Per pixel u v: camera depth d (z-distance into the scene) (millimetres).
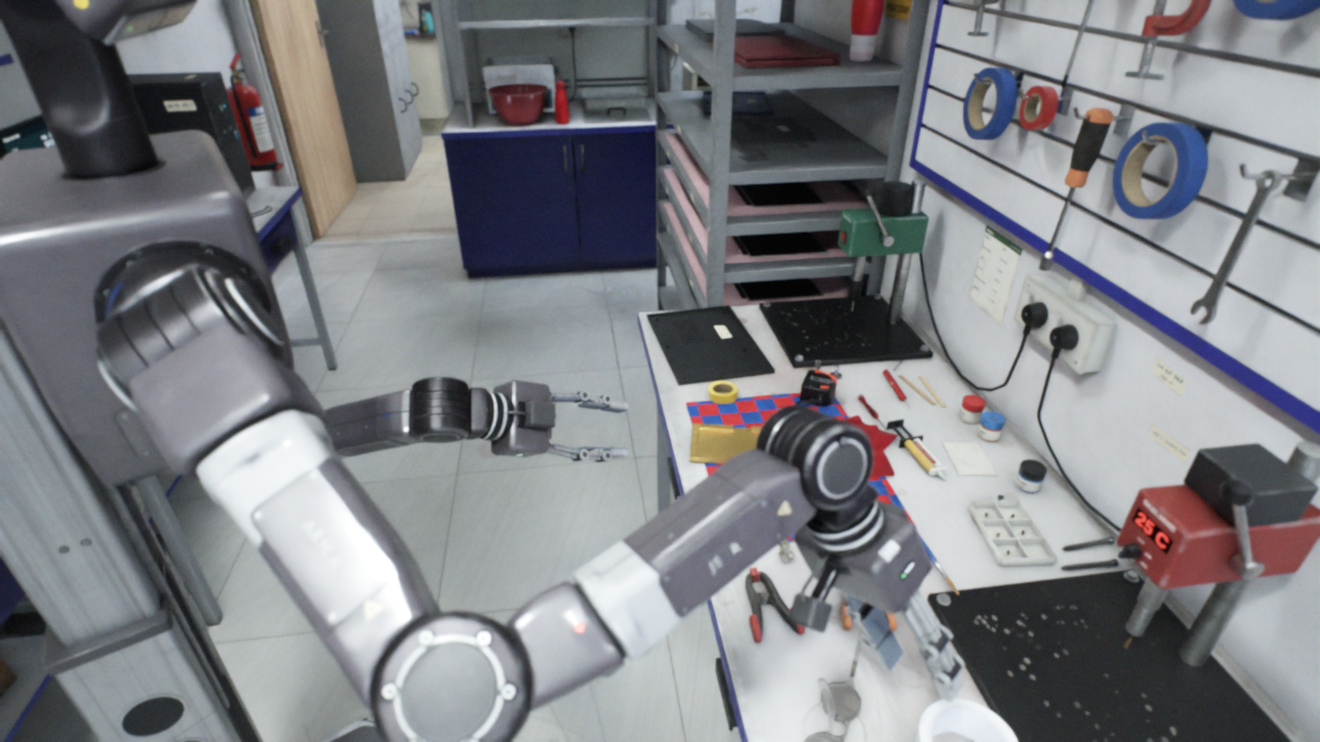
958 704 790
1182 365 934
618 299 3576
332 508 492
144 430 652
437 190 5054
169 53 2971
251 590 2017
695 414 1337
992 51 1249
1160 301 936
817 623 580
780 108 2168
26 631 1903
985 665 868
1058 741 787
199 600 1858
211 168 664
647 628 501
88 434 627
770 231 1695
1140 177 912
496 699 452
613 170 3550
